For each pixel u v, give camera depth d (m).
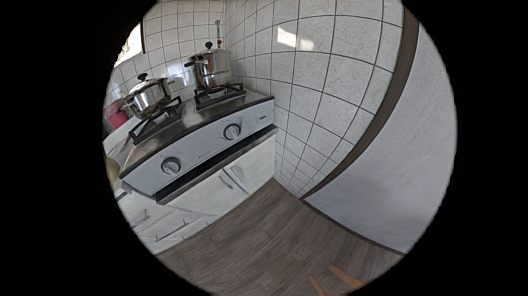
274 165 0.663
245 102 0.294
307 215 0.601
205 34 0.300
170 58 0.226
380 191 0.174
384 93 0.113
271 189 0.803
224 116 0.223
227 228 0.450
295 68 0.242
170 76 0.284
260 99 0.300
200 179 0.217
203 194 0.249
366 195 0.224
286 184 0.744
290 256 0.312
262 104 0.311
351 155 0.228
